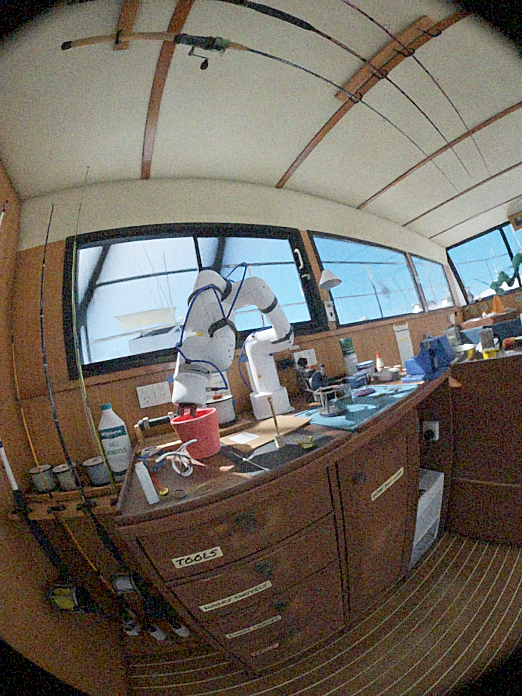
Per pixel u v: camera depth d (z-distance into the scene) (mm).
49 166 446
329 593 331
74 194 637
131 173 705
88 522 553
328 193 1166
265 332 752
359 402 606
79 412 637
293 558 315
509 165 541
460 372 634
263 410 730
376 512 417
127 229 789
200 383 446
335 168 935
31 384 565
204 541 265
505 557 246
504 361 467
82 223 704
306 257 1151
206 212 950
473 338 1567
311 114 576
